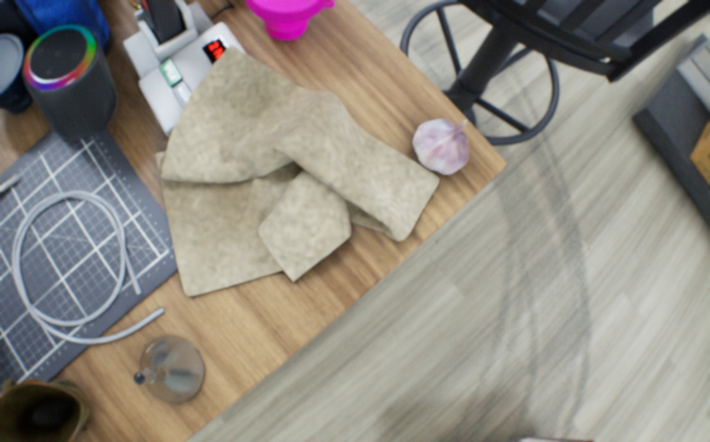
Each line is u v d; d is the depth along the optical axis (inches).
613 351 57.26
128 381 16.28
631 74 69.23
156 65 18.85
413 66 21.11
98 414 15.73
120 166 18.13
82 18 16.15
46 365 15.72
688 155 61.49
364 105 20.30
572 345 56.72
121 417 15.87
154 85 18.25
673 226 63.38
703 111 64.48
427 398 52.93
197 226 17.95
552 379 55.31
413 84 20.87
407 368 53.52
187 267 17.47
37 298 16.31
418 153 19.17
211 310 17.45
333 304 18.14
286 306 17.88
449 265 57.12
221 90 17.94
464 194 19.93
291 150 17.06
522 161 61.89
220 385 16.80
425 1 66.30
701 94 64.24
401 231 18.42
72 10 15.28
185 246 17.62
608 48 28.90
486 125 62.42
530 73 65.71
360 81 20.56
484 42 44.40
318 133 17.77
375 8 64.75
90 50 14.87
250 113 19.13
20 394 12.90
